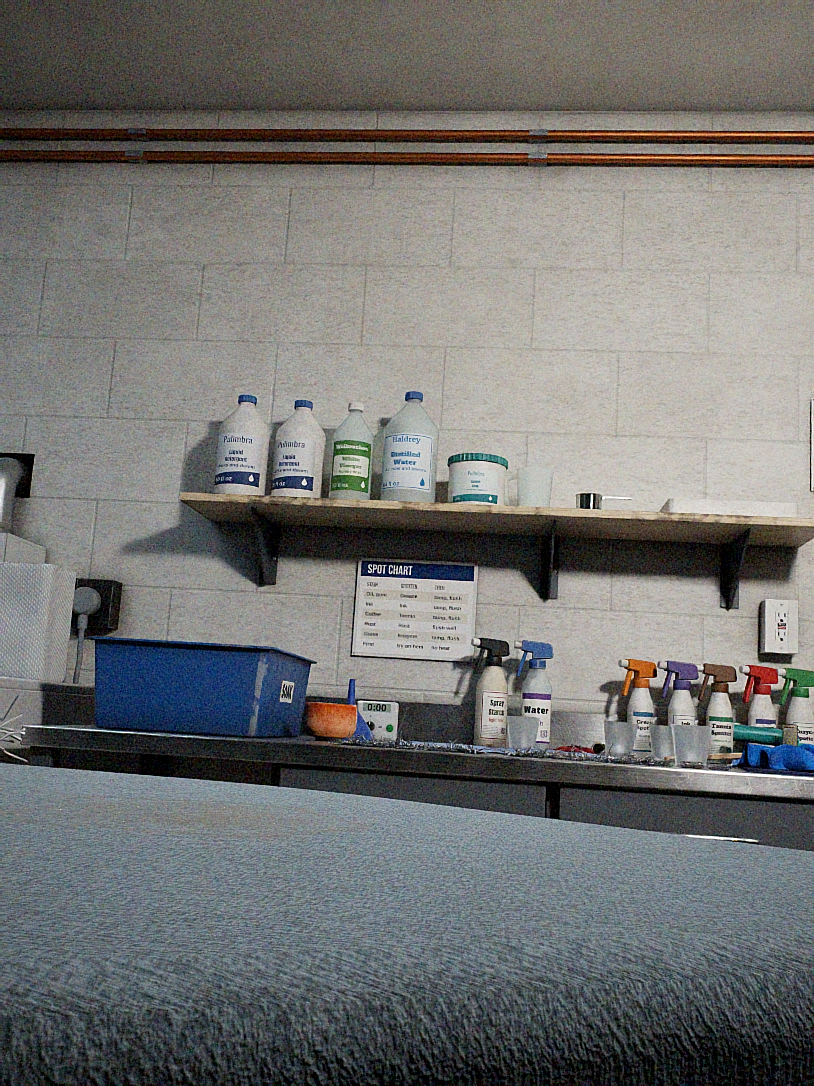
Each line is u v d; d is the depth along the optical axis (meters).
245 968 0.111
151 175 2.670
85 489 2.546
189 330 2.589
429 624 2.402
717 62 2.367
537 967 0.124
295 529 2.479
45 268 2.655
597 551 2.401
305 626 2.438
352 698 2.157
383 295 2.555
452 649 2.387
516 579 2.408
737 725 2.118
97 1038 0.098
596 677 2.354
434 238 2.567
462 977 0.118
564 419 2.460
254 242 2.611
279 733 2.030
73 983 0.102
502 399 2.482
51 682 2.062
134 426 2.561
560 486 2.434
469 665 2.386
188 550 2.495
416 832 0.249
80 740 1.784
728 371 2.441
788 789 1.661
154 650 1.877
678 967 0.131
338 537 2.465
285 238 2.605
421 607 2.410
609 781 1.689
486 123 2.604
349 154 2.584
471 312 2.526
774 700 2.309
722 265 2.485
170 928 0.124
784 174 2.507
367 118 2.638
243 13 2.304
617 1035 0.121
